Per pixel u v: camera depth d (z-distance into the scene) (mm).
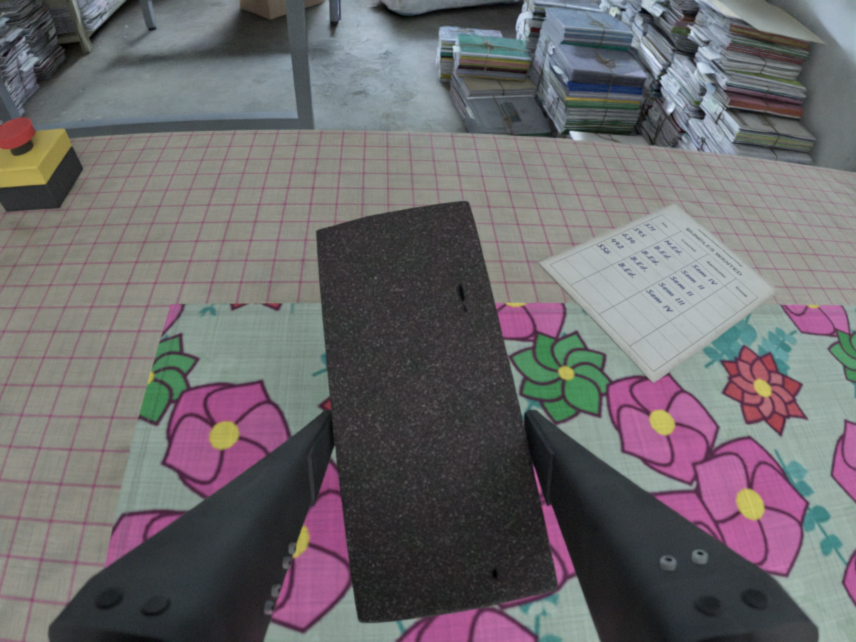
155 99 2033
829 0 1198
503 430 153
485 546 140
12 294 378
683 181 554
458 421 155
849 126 1203
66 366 343
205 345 365
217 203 463
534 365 379
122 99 2027
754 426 361
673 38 1553
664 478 330
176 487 299
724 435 354
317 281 414
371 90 2171
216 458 314
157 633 63
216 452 316
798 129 1335
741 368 394
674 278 450
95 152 503
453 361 162
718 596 69
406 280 174
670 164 573
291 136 539
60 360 346
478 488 147
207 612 70
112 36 2454
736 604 67
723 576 74
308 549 286
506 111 1929
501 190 508
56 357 347
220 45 2392
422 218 183
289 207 467
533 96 2035
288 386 351
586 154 566
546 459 138
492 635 265
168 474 304
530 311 411
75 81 2127
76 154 467
